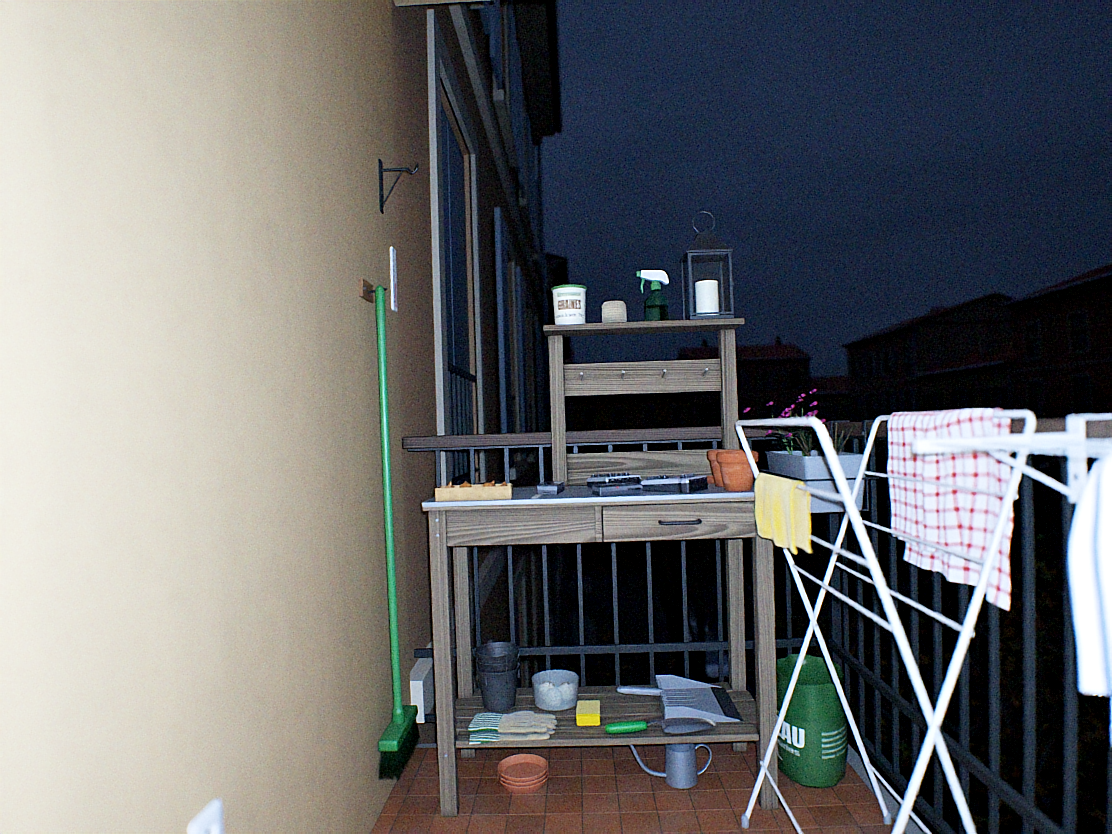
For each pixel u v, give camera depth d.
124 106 0.842
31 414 0.682
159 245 0.918
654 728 1.833
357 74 1.844
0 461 0.640
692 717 1.855
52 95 0.715
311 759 1.373
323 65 1.578
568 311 2.046
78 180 0.758
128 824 0.797
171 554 0.924
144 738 0.841
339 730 1.543
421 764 2.089
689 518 1.772
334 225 1.636
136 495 0.853
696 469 2.128
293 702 1.301
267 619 1.209
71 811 0.704
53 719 0.690
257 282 1.218
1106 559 0.759
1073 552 0.793
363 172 1.884
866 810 1.734
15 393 0.662
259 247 1.229
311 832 1.350
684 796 1.855
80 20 0.758
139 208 0.874
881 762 1.794
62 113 0.731
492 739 1.793
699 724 1.829
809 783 1.848
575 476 2.139
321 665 1.455
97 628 0.768
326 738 1.461
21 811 0.637
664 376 2.134
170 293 0.943
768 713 1.768
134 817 0.809
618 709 1.968
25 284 0.678
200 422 1.013
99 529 0.780
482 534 1.801
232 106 1.132
